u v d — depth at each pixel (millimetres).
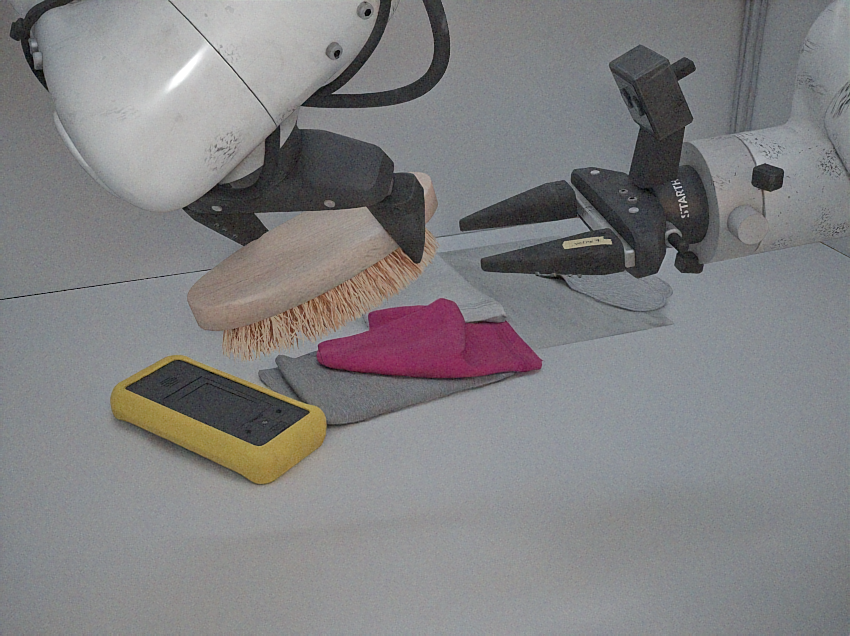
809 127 598
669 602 706
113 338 1072
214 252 1226
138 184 353
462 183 1301
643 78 559
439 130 1259
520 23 1236
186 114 347
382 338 1017
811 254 1260
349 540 770
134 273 1203
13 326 1099
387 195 530
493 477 842
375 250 571
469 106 1259
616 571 736
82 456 874
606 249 559
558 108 1303
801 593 712
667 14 1299
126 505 811
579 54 1281
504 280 1195
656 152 588
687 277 1200
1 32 1046
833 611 696
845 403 941
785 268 1222
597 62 1294
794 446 878
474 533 776
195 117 349
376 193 515
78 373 1005
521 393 963
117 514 801
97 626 689
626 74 568
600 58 1293
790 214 593
